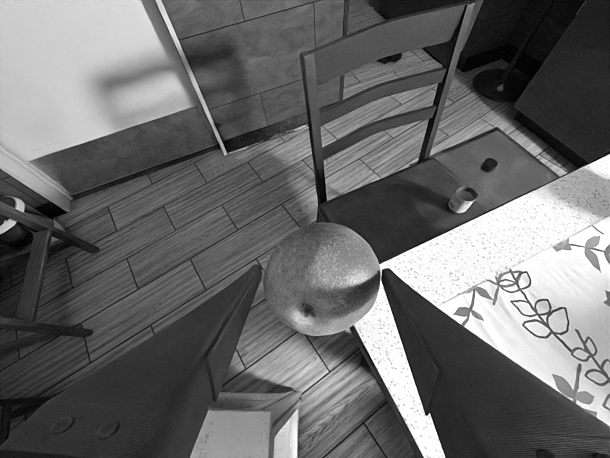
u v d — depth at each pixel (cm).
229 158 150.3
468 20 53.1
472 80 169.6
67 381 99.5
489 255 34.5
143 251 124.7
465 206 64.6
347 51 49.4
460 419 7.2
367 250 15.5
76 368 101.5
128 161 140.7
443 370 8.5
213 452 37.1
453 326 10.5
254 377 96.0
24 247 116.6
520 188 126.9
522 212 37.2
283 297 14.6
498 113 153.4
